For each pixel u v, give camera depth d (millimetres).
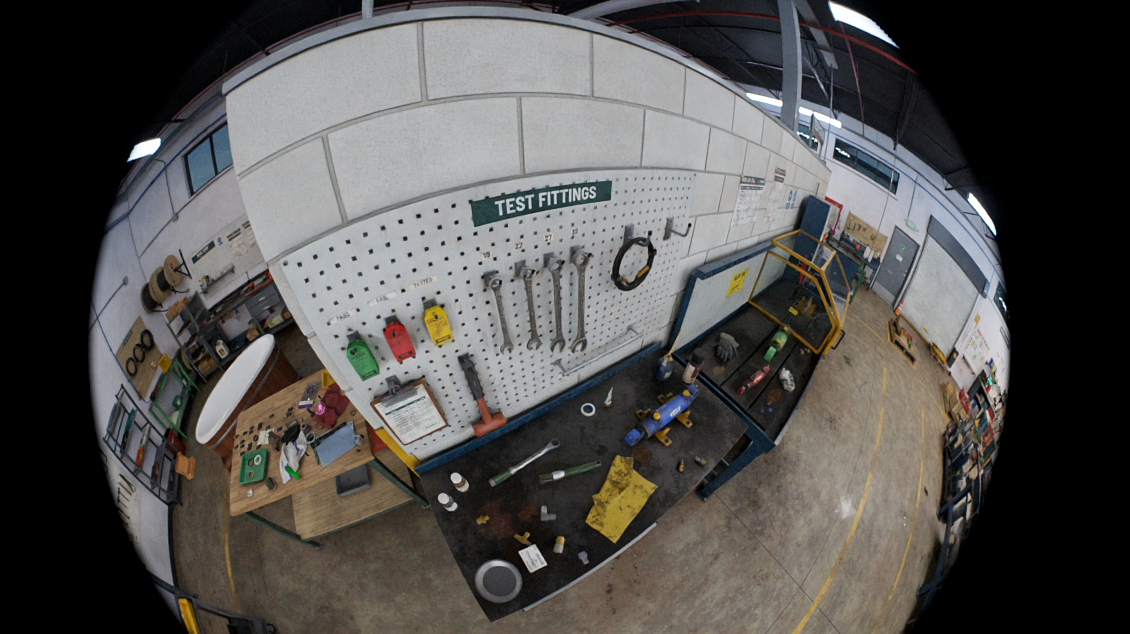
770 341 1470
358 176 389
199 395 2109
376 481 1536
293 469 919
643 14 2210
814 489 1462
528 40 352
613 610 1158
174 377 1616
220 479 1362
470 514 869
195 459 1362
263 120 191
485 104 425
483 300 710
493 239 621
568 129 549
